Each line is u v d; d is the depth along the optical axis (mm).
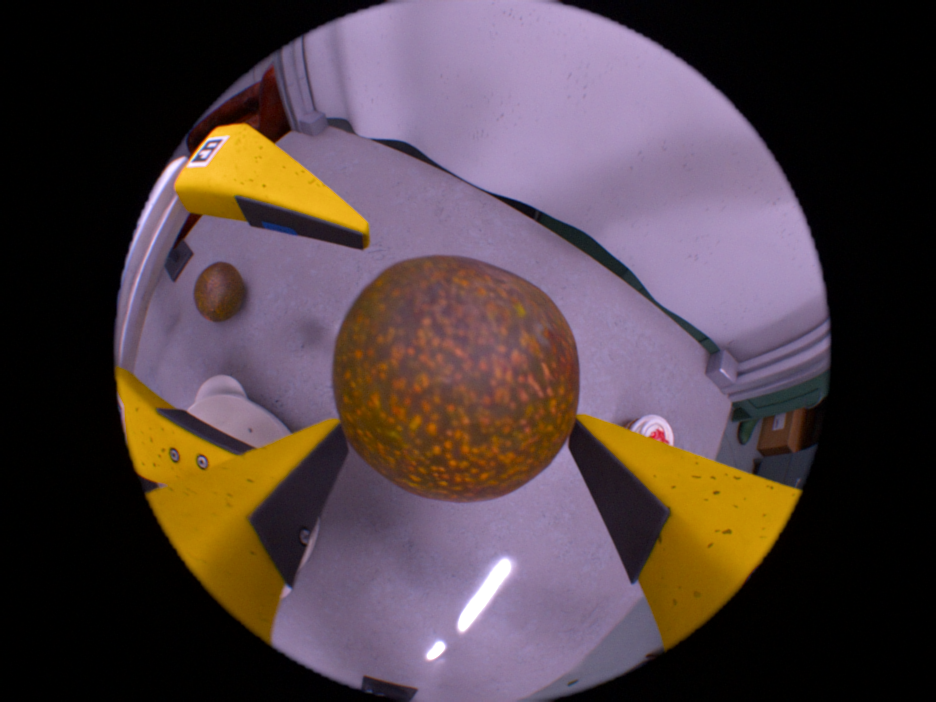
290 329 336
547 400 64
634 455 64
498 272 77
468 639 259
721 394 369
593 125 254
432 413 60
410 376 60
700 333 853
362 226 97
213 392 260
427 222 389
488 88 259
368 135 422
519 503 312
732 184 192
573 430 93
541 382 62
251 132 82
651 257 355
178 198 78
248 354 322
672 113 186
